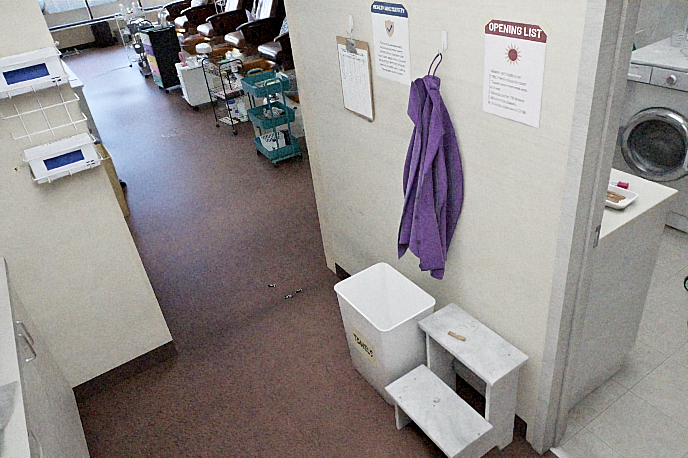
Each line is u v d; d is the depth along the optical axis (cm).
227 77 603.9
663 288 280.7
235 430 235.4
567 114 139.4
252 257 351.1
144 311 260.2
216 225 392.8
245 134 545.7
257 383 257.3
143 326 263.3
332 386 250.3
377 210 248.4
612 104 134.3
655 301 273.2
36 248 220.3
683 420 214.2
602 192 151.9
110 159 396.0
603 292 196.0
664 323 259.7
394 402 218.1
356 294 244.5
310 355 269.1
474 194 184.1
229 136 546.2
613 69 129.9
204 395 254.7
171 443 233.5
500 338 196.9
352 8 203.8
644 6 367.2
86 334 248.1
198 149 525.6
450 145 181.7
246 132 550.3
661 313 265.5
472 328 203.0
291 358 268.8
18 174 205.6
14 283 221.1
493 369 184.9
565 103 138.7
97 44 1042.6
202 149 524.3
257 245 362.9
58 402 205.8
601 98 132.6
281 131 498.1
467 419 197.7
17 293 223.4
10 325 173.3
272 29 672.6
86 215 226.2
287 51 583.7
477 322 205.4
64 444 183.8
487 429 193.1
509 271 183.8
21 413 140.4
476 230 190.8
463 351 193.6
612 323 212.5
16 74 187.8
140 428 242.4
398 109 203.3
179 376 267.2
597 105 132.9
